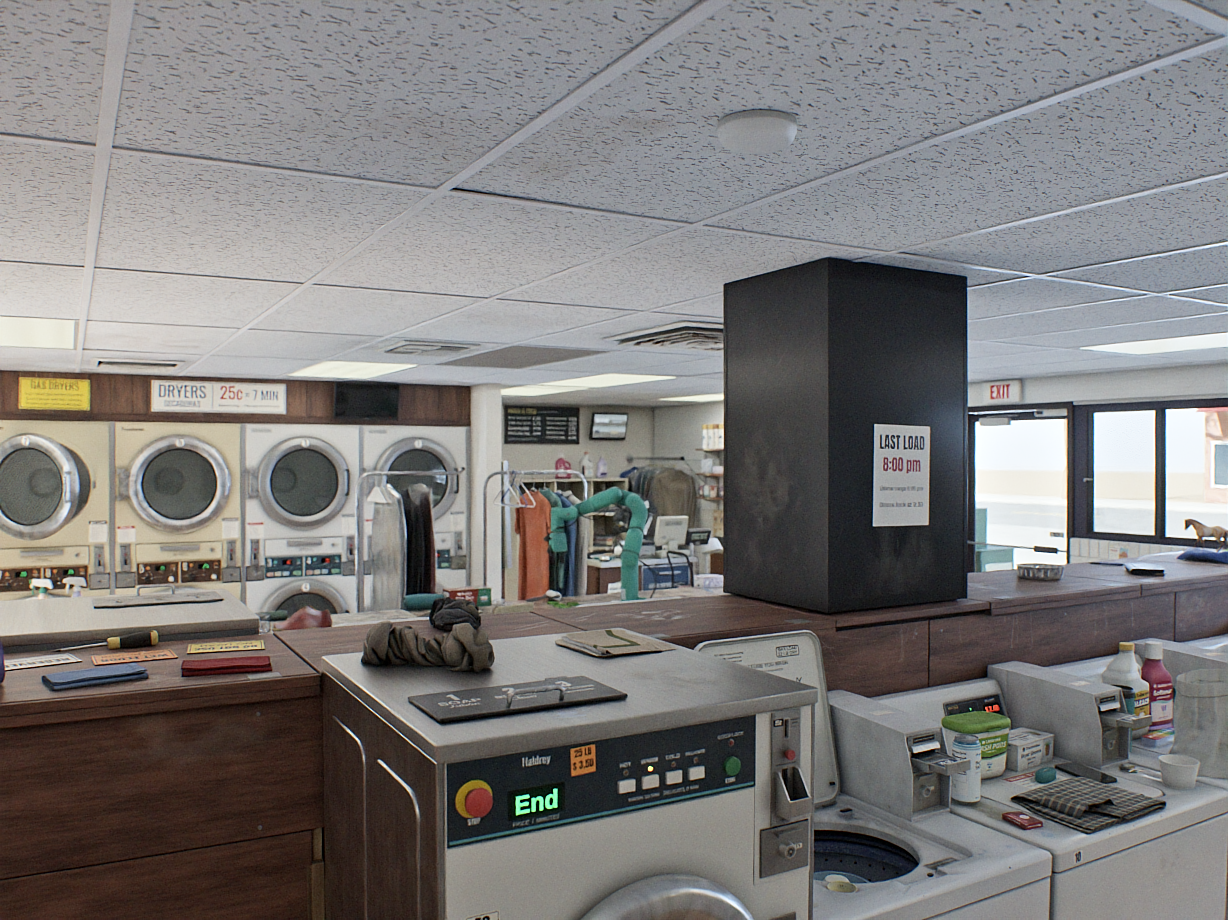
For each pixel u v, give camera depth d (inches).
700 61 51.51
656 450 420.75
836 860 91.68
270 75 52.96
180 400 252.88
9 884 64.93
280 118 59.92
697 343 170.38
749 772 62.03
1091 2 43.93
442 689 64.26
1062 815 85.58
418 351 188.89
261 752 73.21
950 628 109.29
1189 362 213.74
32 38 47.39
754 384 113.36
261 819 73.19
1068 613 119.61
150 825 69.38
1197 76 52.27
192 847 70.77
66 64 50.85
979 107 57.90
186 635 89.03
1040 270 109.25
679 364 225.42
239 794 72.42
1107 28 46.62
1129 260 101.99
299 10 45.10
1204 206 79.93
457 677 67.77
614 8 45.36
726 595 117.38
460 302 133.93
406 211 82.81
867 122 60.75
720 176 73.01
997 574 137.04
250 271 110.28
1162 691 113.00
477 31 47.68
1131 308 136.56
